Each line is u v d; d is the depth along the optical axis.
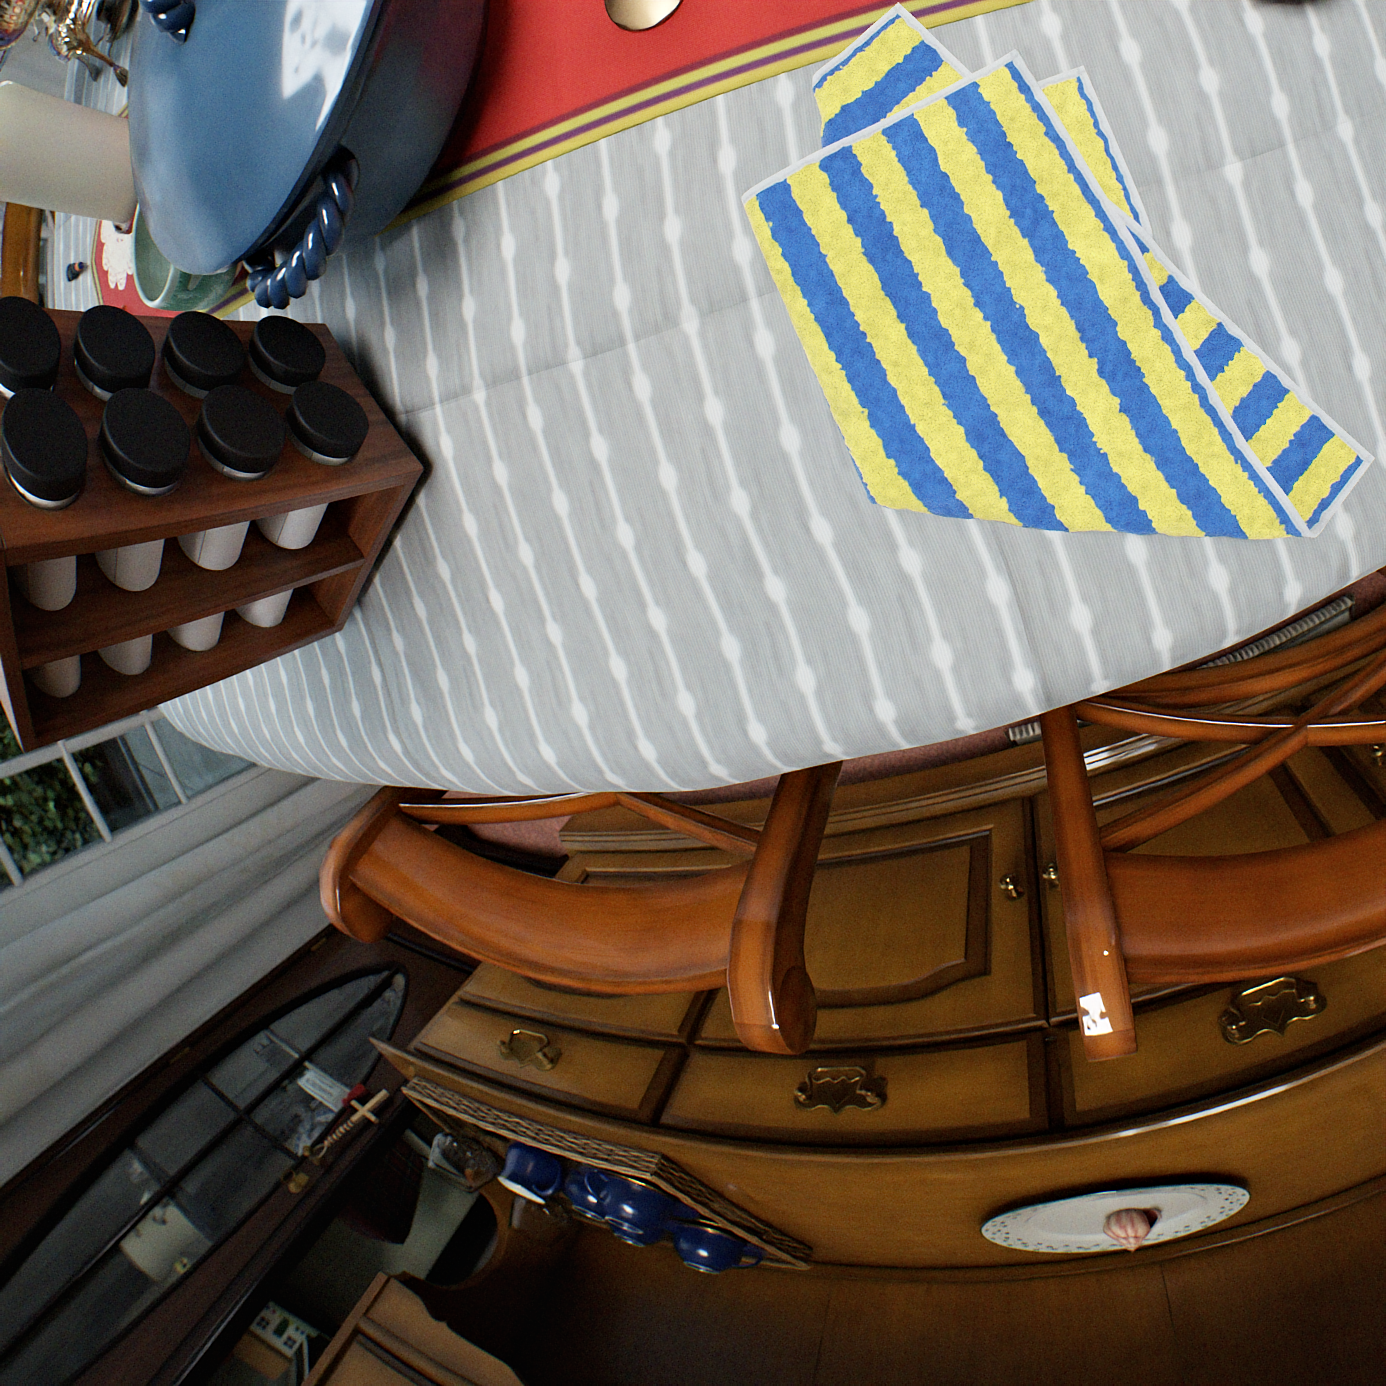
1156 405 0.327
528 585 0.319
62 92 0.546
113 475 0.123
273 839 0.549
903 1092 0.345
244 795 0.640
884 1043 0.421
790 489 0.326
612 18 0.349
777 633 0.315
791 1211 0.224
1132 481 0.319
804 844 0.329
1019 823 0.768
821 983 0.515
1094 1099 0.309
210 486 0.173
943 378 0.321
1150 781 0.786
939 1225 0.225
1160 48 0.350
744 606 0.318
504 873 0.306
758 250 0.339
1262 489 0.314
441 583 0.318
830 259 0.324
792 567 0.322
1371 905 0.259
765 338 0.334
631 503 0.325
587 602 0.319
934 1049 0.406
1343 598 1.018
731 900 0.289
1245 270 0.337
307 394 0.253
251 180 0.210
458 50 0.303
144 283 0.265
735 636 0.315
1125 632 0.309
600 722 0.300
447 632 0.314
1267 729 0.427
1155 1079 0.318
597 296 0.337
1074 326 0.324
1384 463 0.323
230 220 0.211
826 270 0.323
